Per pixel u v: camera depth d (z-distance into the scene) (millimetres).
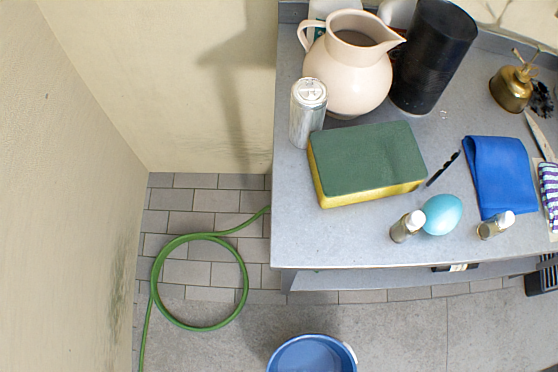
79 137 849
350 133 476
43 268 660
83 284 856
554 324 1153
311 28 529
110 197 1071
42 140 665
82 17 610
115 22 647
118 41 708
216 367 1135
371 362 1148
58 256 736
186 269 1288
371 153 464
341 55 421
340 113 497
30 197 623
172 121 1069
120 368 1015
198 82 886
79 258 848
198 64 816
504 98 559
